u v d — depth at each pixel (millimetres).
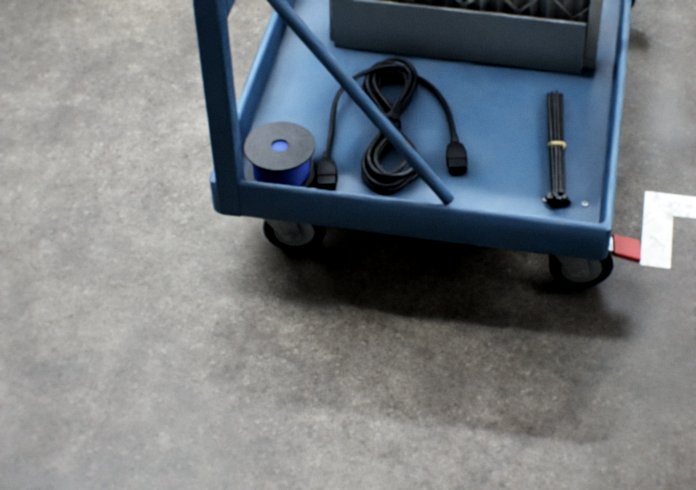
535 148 1848
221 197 1753
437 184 1689
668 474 1645
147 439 1678
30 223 1926
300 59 1973
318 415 1705
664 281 1856
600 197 1786
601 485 1635
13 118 2076
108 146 2033
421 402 1719
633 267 1873
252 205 1756
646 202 1956
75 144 2037
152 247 1896
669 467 1652
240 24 2229
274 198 1740
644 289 1846
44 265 1872
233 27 2224
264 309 1821
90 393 1725
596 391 1731
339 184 1801
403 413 1708
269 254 1888
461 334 1794
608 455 1665
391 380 1743
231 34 2212
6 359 1761
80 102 2100
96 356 1766
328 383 1739
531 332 1796
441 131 1870
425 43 1959
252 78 1871
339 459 1661
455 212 1705
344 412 1709
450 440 1680
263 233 1914
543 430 1690
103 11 2255
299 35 1554
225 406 1714
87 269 1868
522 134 1867
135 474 1643
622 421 1699
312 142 1782
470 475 1646
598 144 1854
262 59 1903
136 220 1931
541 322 1807
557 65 1947
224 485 1634
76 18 2242
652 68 2158
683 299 1834
